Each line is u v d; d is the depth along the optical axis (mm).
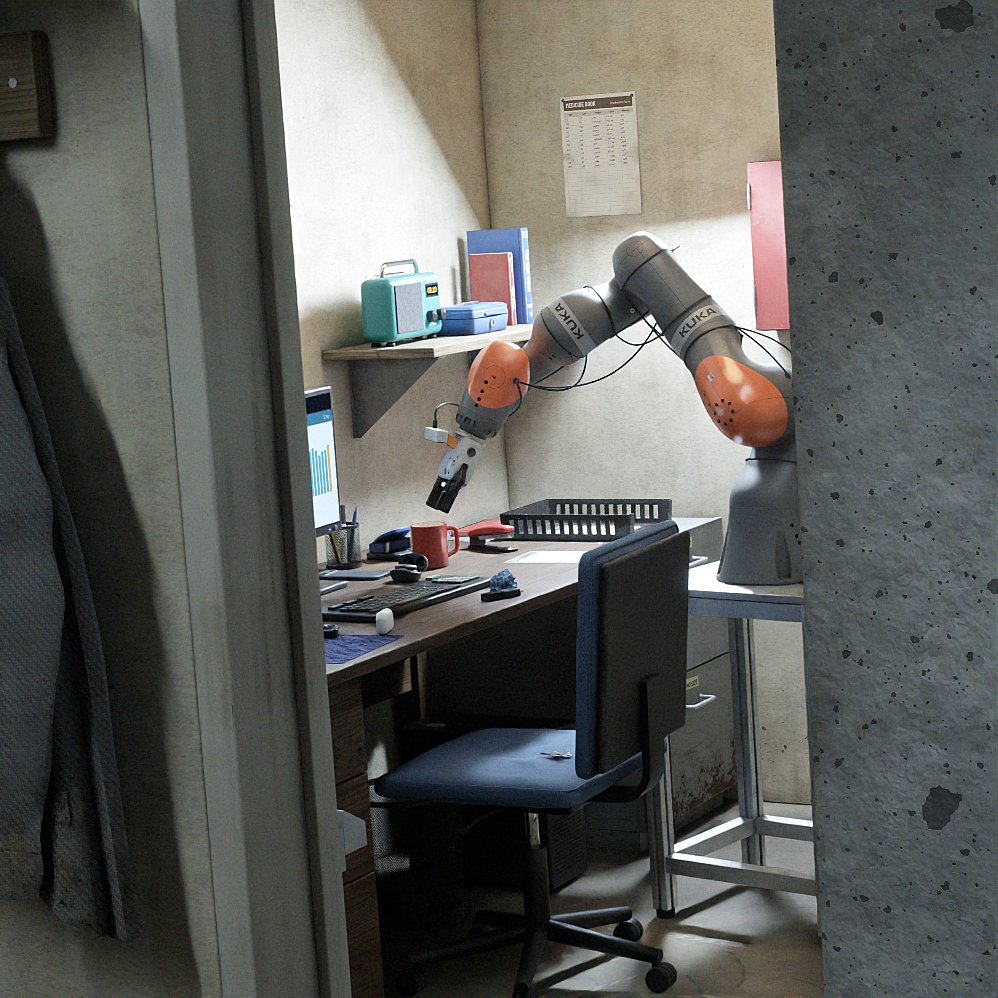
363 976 4641
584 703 4667
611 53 6195
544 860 4996
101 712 2260
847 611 601
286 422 2317
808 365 596
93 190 2266
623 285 5384
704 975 4993
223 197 2253
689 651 6038
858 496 595
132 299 2262
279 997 2337
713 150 6099
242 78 2277
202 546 2261
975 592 584
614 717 4708
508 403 5407
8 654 2228
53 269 2302
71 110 2265
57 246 2296
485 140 6406
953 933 599
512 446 6498
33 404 2245
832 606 602
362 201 5921
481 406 5393
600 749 4683
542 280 6383
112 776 2268
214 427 2244
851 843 609
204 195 2229
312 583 2380
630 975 5024
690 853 5429
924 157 575
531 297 6244
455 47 6282
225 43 2254
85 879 2264
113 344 2280
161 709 2315
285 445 2320
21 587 2217
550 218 6346
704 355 5248
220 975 2328
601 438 6366
